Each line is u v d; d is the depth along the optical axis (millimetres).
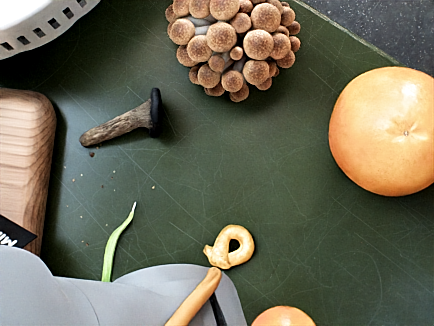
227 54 597
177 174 648
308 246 630
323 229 631
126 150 655
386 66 648
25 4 551
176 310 348
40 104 636
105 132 640
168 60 665
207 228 639
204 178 646
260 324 575
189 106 657
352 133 564
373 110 555
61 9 573
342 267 625
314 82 651
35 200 626
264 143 647
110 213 648
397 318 615
